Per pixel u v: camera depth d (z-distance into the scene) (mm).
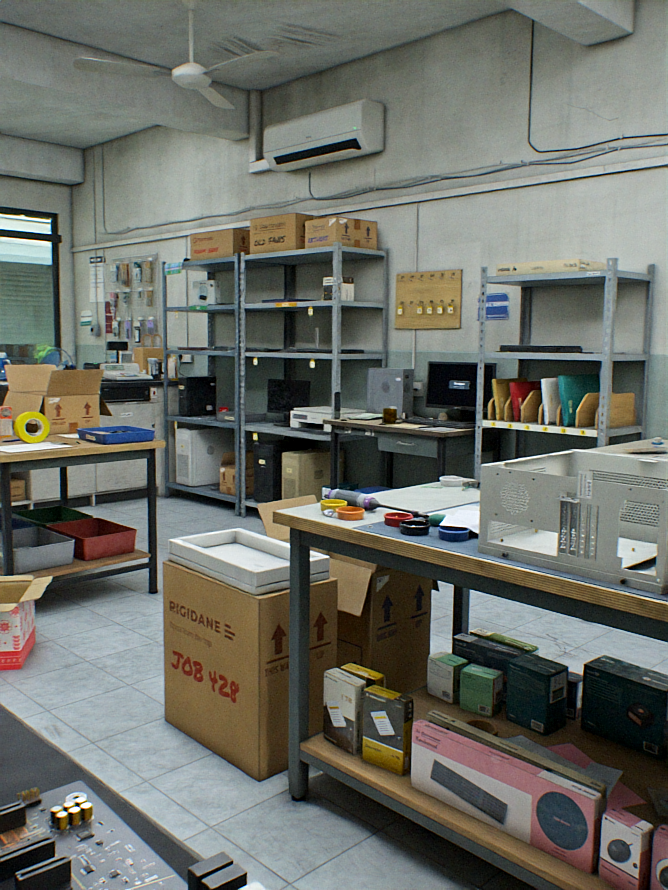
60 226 7978
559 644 3353
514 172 4493
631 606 1431
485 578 1691
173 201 6808
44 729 2574
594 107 4138
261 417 5906
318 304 5013
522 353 4063
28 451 3464
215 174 6379
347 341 5498
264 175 5970
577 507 1538
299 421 5298
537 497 1594
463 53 4670
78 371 4085
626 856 1562
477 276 4717
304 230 5242
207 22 4664
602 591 1468
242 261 5520
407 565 1841
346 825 2080
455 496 2336
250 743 2292
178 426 6494
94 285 7833
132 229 7288
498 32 4498
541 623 3603
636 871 1548
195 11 4510
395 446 4496
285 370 5918
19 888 387
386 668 2593
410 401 4894
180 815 2116
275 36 4866
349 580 2554
